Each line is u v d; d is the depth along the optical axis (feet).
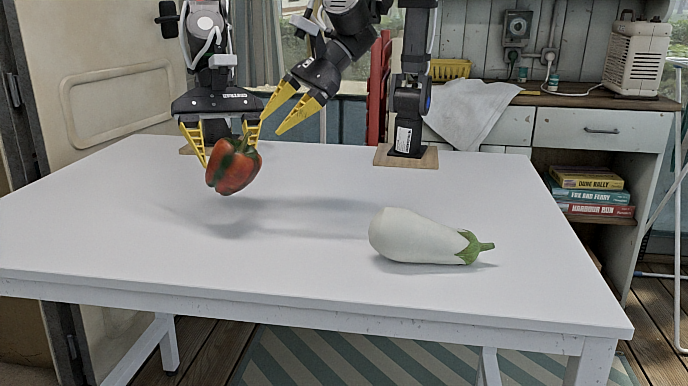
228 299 2.173
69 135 4.323
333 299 2.095
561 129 5.604
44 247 2.482
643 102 5.398
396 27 32.152
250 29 6.893
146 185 3.288
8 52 3.938
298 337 5.870
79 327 4.813
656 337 5.962
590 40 6.408
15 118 4.052
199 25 2.527
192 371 5.342
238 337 5.877
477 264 2.376
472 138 5.640
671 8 5.584
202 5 2.564
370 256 2.437
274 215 2.870
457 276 2.273
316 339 5.840
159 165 3.667
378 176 3.502
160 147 4.088
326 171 3.587
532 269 2.339
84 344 4.880
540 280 2.249
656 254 7.573
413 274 2.285
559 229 2.742
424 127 5.831
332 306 2.105
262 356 5.556
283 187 3.283
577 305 2.071
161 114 5.440
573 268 2.352
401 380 5.236
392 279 2.243
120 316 5.243
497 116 5.615
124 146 4.103
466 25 6.568
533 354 5.638
